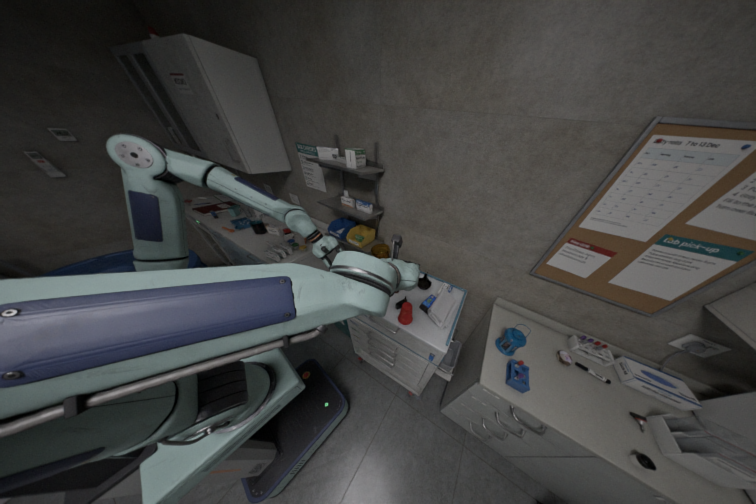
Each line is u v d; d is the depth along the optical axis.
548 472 0.891
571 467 0.749
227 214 1.616
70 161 1.286
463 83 0.631
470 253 0.993
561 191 0.657
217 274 0.125
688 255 0.575
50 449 0.159
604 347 0.823
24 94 1.098
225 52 0.898
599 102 0.510
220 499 0.922
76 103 1.230
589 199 0.620
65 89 1.186
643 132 0.492
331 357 1.545
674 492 0.531
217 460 0.428
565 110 0.549
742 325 0.531
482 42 0.558
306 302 0.146
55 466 0.167
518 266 0.894
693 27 0.395
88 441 0.183
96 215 1.451
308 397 1.103
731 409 0.628
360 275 0.183
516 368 0.729
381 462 1.088
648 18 0.414
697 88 0.429
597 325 0.857
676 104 0.453
